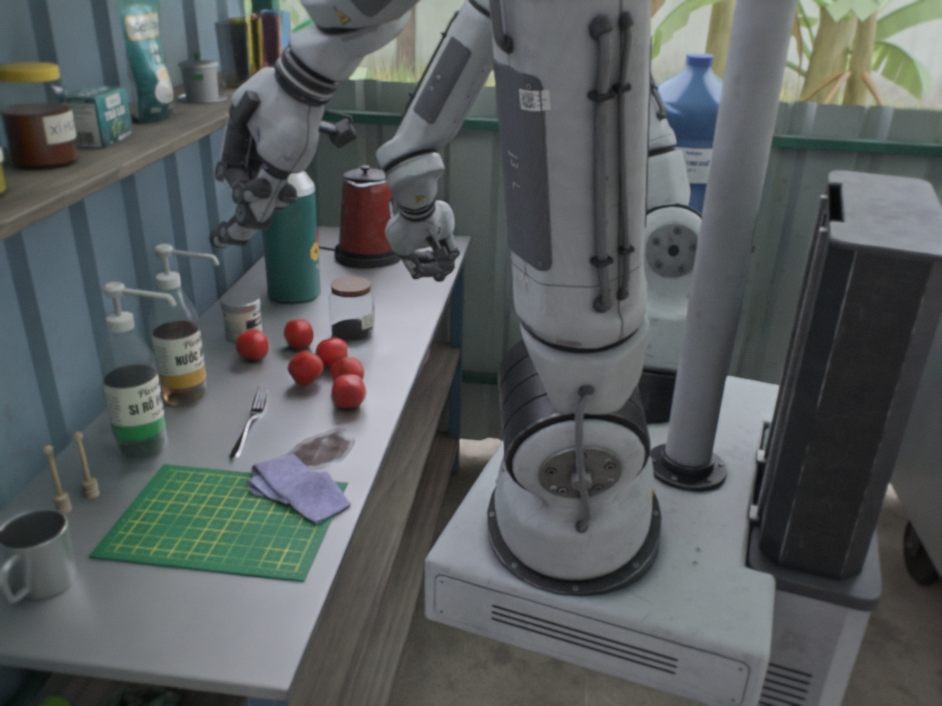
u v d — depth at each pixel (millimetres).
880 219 717
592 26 438
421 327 1797
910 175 2225
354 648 1425
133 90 1409
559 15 440
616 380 603
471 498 878
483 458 2767
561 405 617
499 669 1973
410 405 2163
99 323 1624
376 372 1608
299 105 784
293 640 996
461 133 2322
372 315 1718
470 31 1081
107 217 1602
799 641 813
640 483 727
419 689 1913
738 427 1023
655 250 1014
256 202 828
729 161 762
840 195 878
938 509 2017
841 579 787
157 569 1098
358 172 2080
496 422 2755
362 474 1304
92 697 1317
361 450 1365
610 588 752
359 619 1485
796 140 2191
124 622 1013
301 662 976
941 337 2076
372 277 2048
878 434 714
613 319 567
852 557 778
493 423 2758
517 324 2562
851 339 689
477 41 1084
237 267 2260
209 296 2096
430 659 1993
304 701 1324
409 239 1307
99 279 1592
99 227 1578
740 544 824
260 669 955
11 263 1363
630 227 533
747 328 2489
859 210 740
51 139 1122
